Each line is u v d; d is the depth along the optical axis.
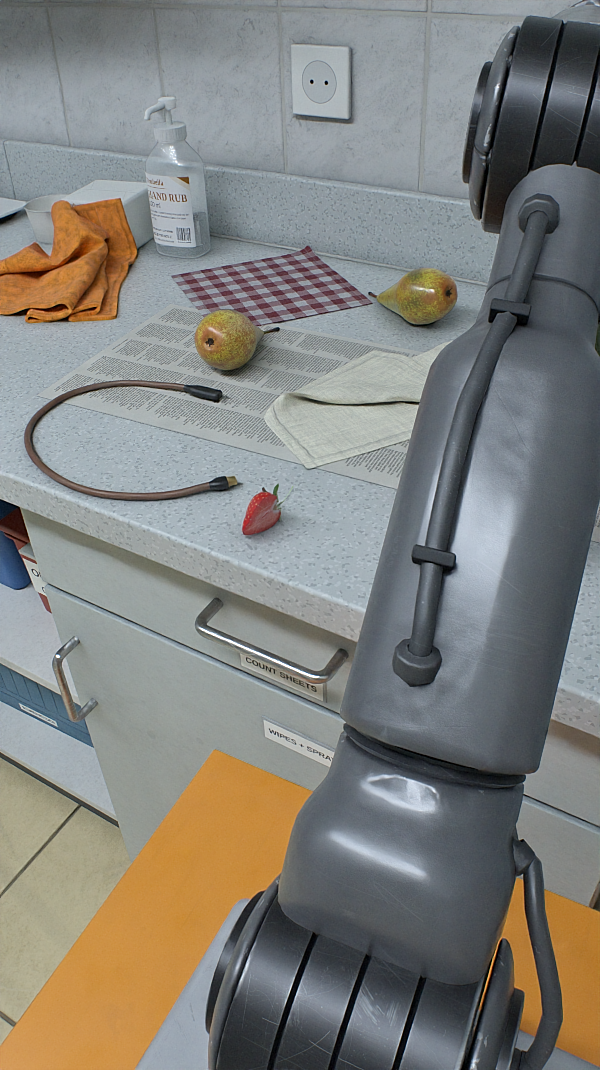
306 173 1.123
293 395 0.821
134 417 0.822
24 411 0.841
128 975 0.567
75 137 1.293
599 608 0.594
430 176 1.036
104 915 0.601
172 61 1.130
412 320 0.949
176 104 1.166
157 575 0.789
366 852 0.221
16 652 1.234
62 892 1.371
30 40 1.231
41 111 1.298
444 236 1.046
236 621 0.763
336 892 0.223
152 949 0.581
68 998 0.555
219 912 0.601
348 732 0.250
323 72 1.020
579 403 0.233
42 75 1.257
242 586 0.660
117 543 0.719
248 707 0.838
